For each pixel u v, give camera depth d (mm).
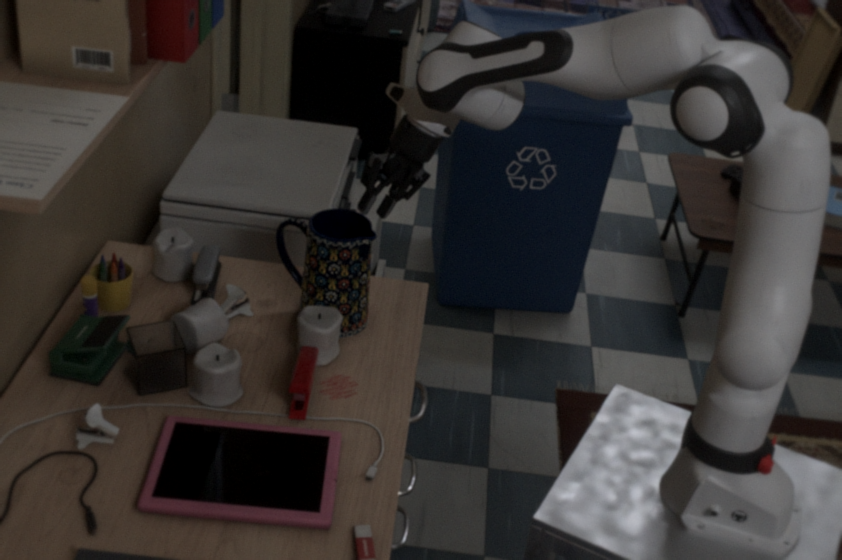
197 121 2559
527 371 2957
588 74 1355
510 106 1521
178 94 2349
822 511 1571
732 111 1205
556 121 2843
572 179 2948
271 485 1400
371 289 1873
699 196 3300
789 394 2986
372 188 1640
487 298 3177
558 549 1511
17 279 1573
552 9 5961
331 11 3775
